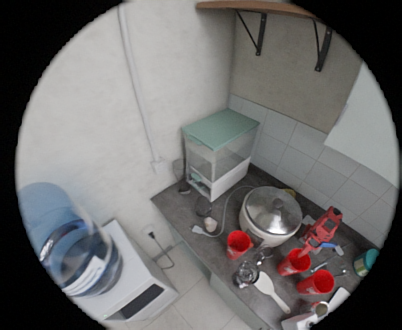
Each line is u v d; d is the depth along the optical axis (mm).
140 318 897
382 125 256
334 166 664
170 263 1470
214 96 831
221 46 679
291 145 773
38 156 437
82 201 637
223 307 1228
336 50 454
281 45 578
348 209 701
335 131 333
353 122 297
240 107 880
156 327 1106
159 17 454
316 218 835
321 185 755
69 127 465
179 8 472
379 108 246
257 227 642
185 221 823
